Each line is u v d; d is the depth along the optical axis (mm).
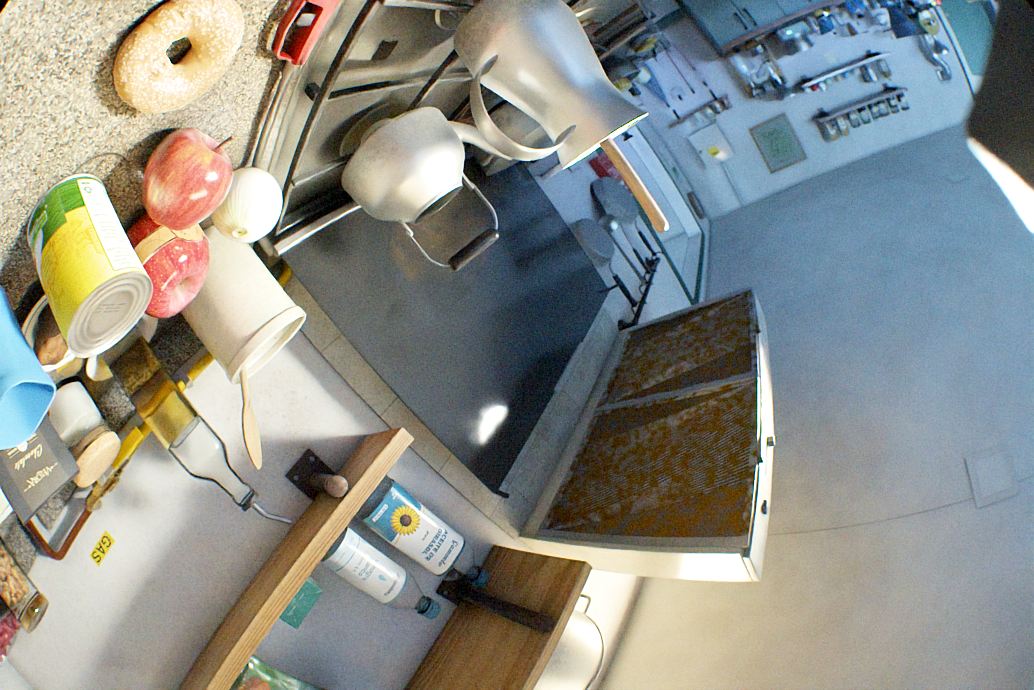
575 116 300
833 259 1443
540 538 680
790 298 1518
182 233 200
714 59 2038
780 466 969
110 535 239
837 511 706
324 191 519
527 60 267
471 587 612
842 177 1902
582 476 765
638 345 1051
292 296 530
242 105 190
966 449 437
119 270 116
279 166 345
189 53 96
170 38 70
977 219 647
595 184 1341
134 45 53
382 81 340
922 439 594
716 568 450
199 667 234
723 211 2955
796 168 2299
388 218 484
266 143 249
